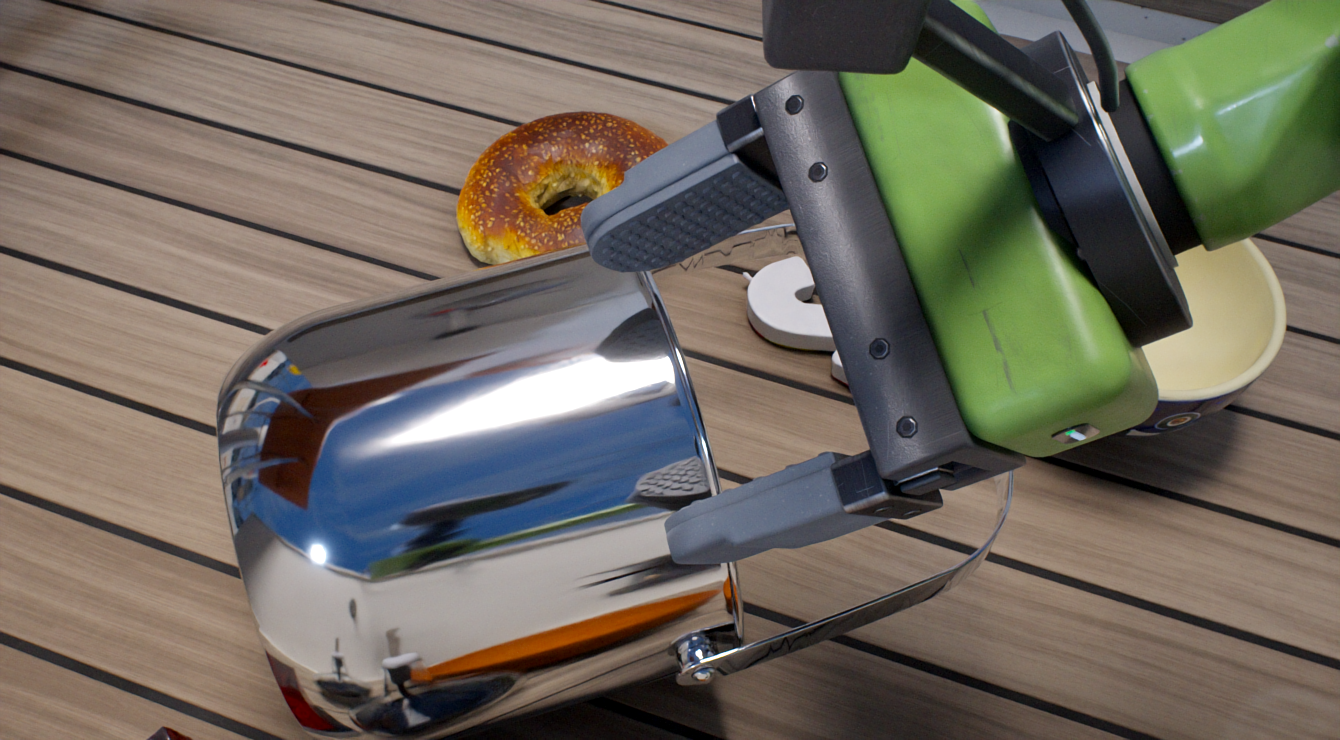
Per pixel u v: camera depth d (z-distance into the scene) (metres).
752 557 0.455
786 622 0.441
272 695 0.421
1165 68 0.235
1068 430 0.243
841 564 0.454
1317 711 0.425
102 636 0.432
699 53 0.620
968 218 0.242
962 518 0.466
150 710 0.417
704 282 0.532
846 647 0.435
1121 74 0.617
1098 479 0.477
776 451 0.482
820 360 0.509
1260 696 0.427
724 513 0.269
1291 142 0.226
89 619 0.436
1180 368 0.490
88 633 0.432
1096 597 0.448
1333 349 0.517
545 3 0.641
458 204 0.537
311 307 0.520
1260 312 0.461
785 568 0.453
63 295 0.521
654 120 0.591
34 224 0.544
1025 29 0.645
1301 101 0.221
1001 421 0.234
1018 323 0.234
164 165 0.567
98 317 0.515
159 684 0.422
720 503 0.270
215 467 0.473
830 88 0.263
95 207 0.551
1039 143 0.229
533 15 0.635
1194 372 0.485
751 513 0.265
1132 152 0.235
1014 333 0.234
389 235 0.545
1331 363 0.512
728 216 0.307
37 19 0.626
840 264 0.256
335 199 0.557
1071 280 0.231
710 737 0.416
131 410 0.488
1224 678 0.431
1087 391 0.227
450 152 0.575
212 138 0.578
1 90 0.595
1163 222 0.237
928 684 0.428
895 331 0.247
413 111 0.591
